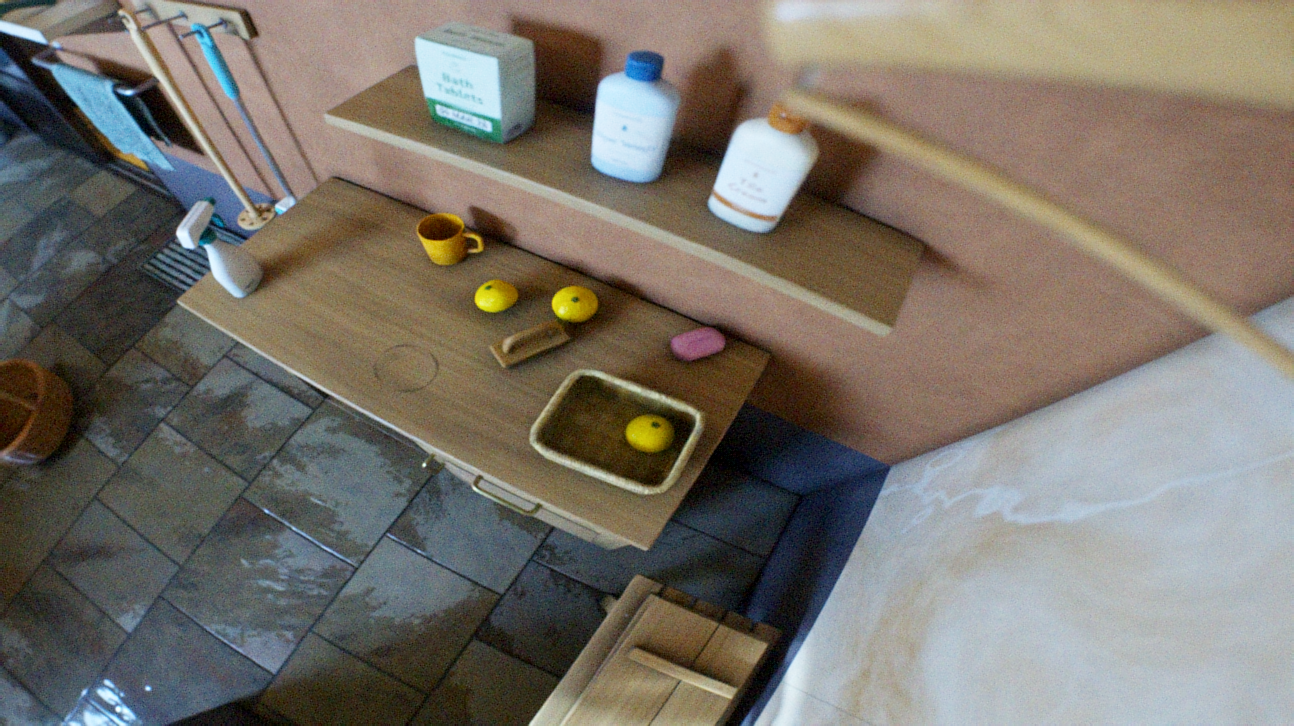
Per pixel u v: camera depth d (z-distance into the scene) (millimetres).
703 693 887
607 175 556
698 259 796
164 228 1774
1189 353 484
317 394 1439
